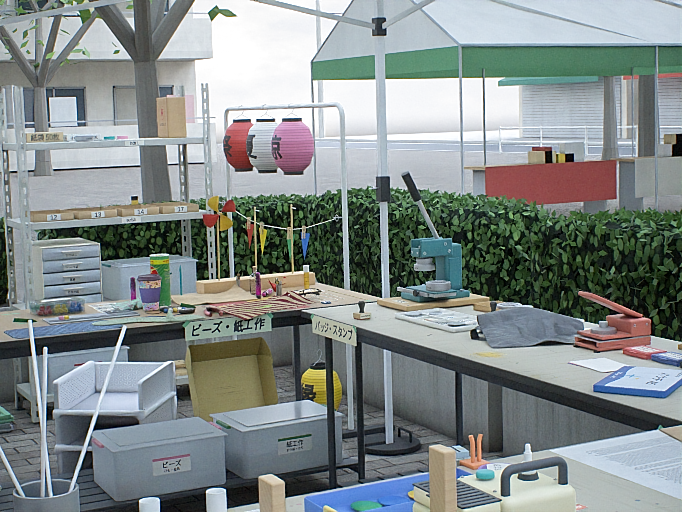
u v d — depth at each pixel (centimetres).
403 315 388.9
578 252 443.8
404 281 552.4
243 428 424.7
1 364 602.5
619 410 273.9
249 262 665.7
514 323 354.3
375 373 570.8
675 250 398.2
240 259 662.5
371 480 419.5
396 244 556.5
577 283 444.5
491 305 384.7
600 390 283.7
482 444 496.1
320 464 437.4
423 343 350.0
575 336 338.8
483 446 495.6
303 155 546.2
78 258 596.9
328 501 205.5
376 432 526.9
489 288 497.9
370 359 574.0
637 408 268.9
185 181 620.5
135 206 602.3
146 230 636.7
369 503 205.0
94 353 573.7
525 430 469.2
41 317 415.7
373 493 209.4
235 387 522.3
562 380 297.9
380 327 377.8
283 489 154.5
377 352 567.5
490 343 343.3
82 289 565.5
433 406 527.4
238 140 593.1
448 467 165.6
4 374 603.6
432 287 406.2
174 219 583.2
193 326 400.0
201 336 401.6
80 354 570.1
